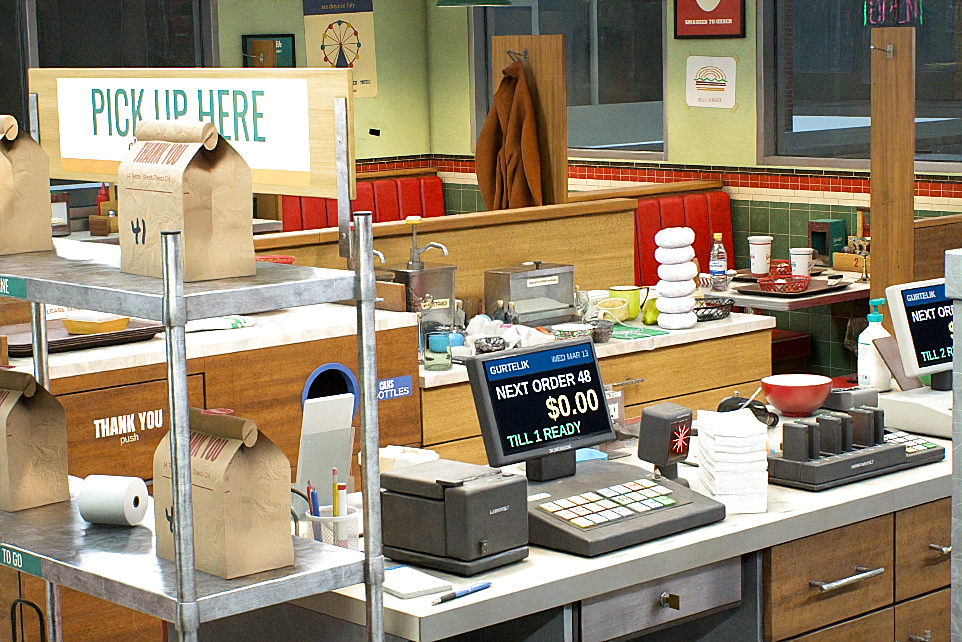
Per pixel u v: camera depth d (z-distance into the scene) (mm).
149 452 4638
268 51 9470
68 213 8830
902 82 6929
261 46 9505
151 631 4679
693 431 4236
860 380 4699
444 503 3194
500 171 8243
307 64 9813
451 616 3021
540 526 3343
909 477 3811
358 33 10002
